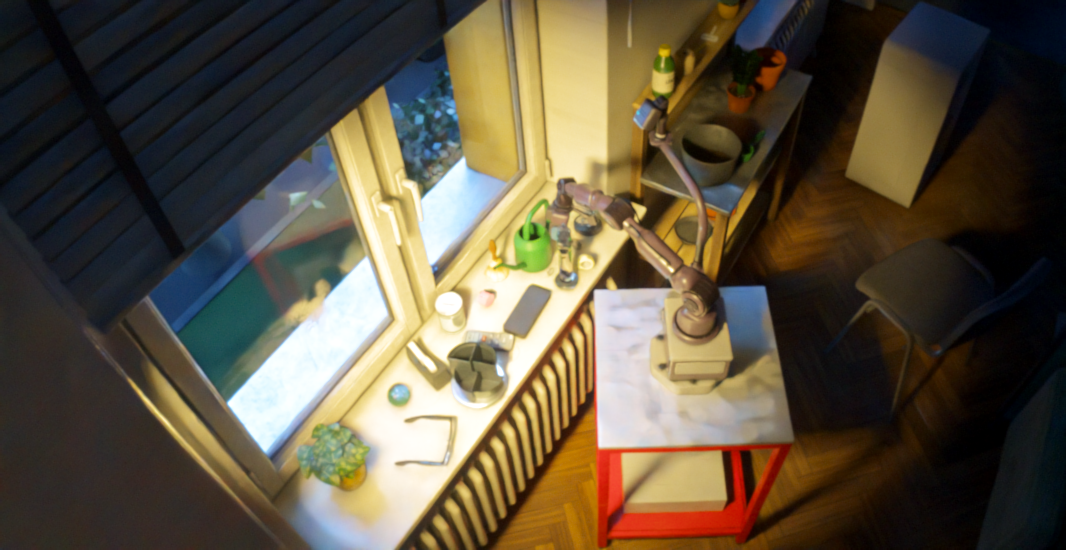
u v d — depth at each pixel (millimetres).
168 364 1450
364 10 1198
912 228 3567
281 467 1935
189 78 928
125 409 1117
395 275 2071
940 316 2661
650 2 2307
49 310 933
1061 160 3828
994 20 4778
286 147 1141
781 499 2735
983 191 3703
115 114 865
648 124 2050
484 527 2575
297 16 1059
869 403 2966
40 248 840
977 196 3682
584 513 2763
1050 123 4039
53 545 1066
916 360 3078
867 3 4863
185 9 880
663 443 2011
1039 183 3720
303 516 1954
